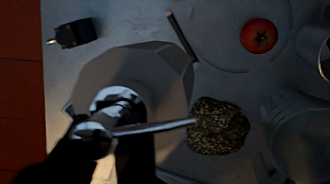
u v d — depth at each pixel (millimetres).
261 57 525
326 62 501
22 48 1487
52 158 117
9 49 1496
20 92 1557
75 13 539
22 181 108
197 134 542
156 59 179
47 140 621
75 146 126
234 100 553
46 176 110
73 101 191
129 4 524
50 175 113
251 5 503
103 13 534
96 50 554
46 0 538
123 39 543
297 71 525
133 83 173
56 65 571
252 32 471
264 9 502
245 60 530
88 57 560
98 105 165
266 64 528
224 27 518
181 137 586
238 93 548
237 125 538
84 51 557
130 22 533
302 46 463
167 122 122
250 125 563
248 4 503
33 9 1424
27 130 1617
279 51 519
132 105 162
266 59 525
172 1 515
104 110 144
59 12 542
